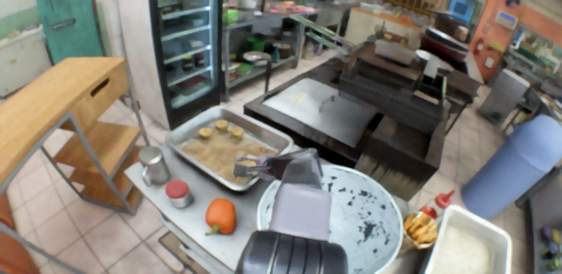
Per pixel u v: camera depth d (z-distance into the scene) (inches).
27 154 22.04
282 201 8.91
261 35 120.74
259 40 120.12
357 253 19.72
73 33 62.53
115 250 45.92
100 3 59.27
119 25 63.84
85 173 50.96
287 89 42.00
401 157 26.02
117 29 64.07
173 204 22.78
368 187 21.75
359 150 31.84
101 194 54.83
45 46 92.68
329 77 52.34
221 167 27.88
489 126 112.22
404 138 30.54
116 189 46.01
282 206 8.64
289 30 136.73
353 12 143.44
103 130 52.68
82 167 42.80
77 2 57.20
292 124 34.66
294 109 37.43
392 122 29.48
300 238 7.19
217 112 33.46
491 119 116.74
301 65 135.42
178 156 28.63
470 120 113.64
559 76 117.84
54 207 49.82
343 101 41.00
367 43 83.64
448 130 92.30
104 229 49.46
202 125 32.04
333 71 55.20
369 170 29.89
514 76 99.84
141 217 54.73
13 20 81.74
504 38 138.12
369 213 21.70
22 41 81.29
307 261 5.93
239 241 21.21
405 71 59.86
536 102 79.80
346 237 21.69
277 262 5.81
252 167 18.17
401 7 179.62
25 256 31.84
